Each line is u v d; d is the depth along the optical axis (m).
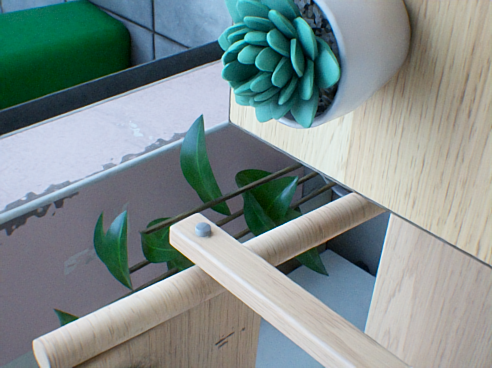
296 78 0.375
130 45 1.933
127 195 1.147
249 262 0.527
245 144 1.298
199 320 0.581
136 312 0.526
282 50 0.365
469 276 0.674
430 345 0.741
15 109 1.277
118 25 1.905
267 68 0.365
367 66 0.376
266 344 1.328
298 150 0.512
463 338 0.706
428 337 0.740
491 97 0.388
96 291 1.186
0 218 0.997
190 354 0.595
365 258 1.564
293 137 0.511
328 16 0.362
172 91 1.337
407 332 0.759
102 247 0.953
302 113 0.385
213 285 0.561
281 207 1.041
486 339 0.686
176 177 1.208
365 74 0.378
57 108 1.338
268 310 0.499
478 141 0.403
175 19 1.756
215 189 1.104
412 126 0.432
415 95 0.423
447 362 0.732
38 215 1.039
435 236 0.450
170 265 1.031
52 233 1.072
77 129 1.210
